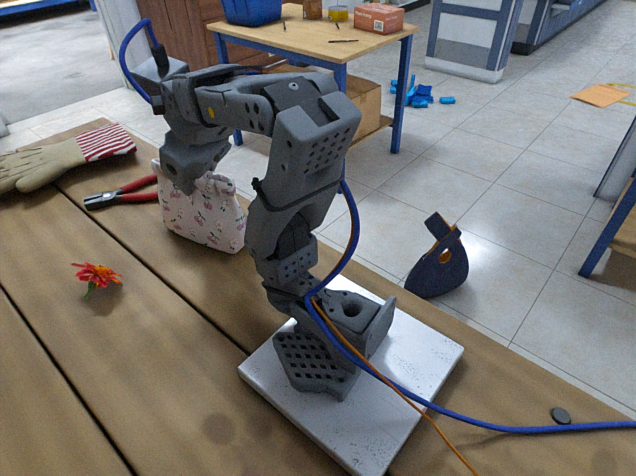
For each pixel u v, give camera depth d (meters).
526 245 1.732
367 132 2.092
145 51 3.105
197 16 2.512
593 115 2.651
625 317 1.438
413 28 1.868
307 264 0.352
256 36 1.831
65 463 0.327
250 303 0.448
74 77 3.435
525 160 2.249
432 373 0.361
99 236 0.541
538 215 1.883
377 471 0.302
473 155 2.303
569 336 1.385
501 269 1.630
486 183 2.089
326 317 0.319
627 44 3.746
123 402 0.365
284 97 0.229
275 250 0.325
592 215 1.872
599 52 3.591
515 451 0.325
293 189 0.248
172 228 0.534
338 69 1.631
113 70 3.541
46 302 0.456
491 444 0.330
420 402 0.313
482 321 1.442
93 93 3.151
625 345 1.352
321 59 1.675
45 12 5.356
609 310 1.463
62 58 3.840
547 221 1.848
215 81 0.310
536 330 1.407
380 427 0.326
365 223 1.869
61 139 0.755
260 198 0.260
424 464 0.320
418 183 2.104
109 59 3.775
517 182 2.089
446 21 3.070
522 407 0.352
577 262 1.648
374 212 1.929
